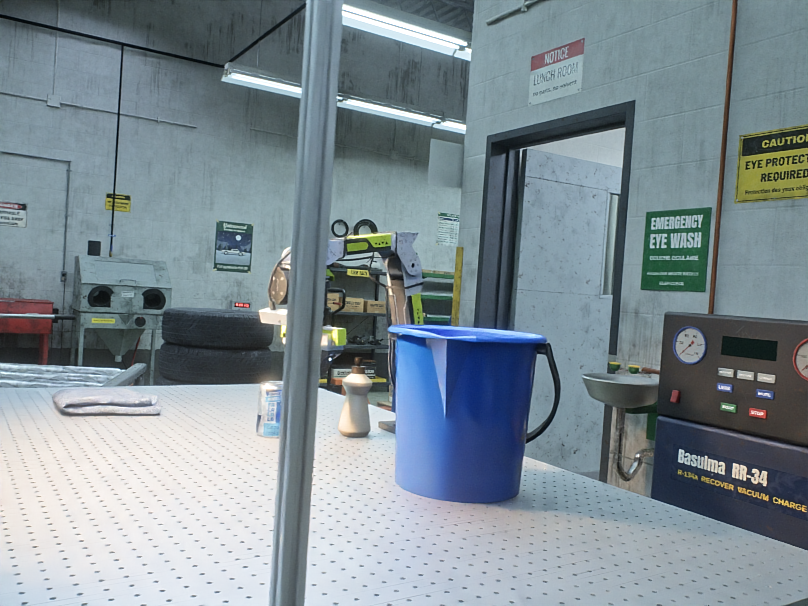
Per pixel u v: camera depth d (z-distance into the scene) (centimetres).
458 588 79.4
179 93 758.5
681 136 278.6
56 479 110.2
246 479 117.3
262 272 818.5
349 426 155.7
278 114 817.9
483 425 111.5
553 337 402.9
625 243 299.8
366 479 122.7
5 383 273.1
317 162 49.6
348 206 871.8
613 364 269.6
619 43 307.5
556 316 403.2
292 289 50.0
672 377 200.1
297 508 50.3
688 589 83.5
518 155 390.1
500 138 373.2
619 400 256.1
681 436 196.8
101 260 679.6
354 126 870.0
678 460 197.2
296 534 50.4
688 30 278.0
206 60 771.5
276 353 833.2
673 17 284.3
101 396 167.9
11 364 308.1
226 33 781.2
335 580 79.4
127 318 664.3
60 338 711.2
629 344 295.7
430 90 924.9
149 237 750.6
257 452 136.4
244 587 75.9
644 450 275.0
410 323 158.8
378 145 889.0
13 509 95.3
